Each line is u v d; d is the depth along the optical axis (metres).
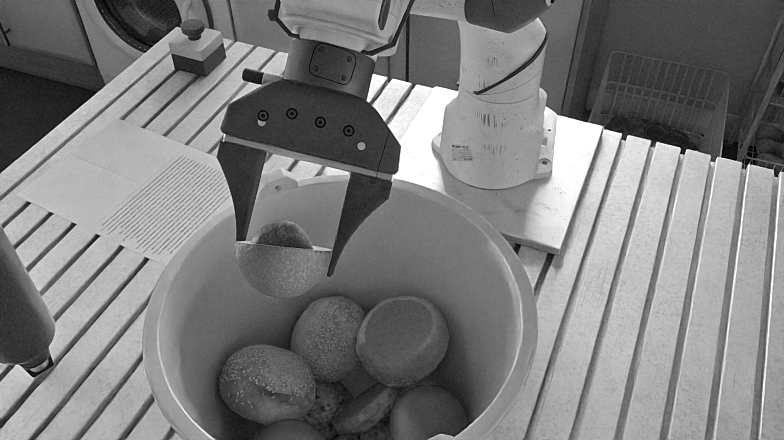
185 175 1.093
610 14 2.334
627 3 2.289
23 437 0.794
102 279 0.951
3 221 1.028
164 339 0.601
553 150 1.090
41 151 1.136
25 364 0.814
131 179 1.087
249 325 0.758
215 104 1.218
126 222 1.024
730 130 2.435
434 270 0.746
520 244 1.004
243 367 0.686
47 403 0.823
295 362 0.714
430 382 0.828
